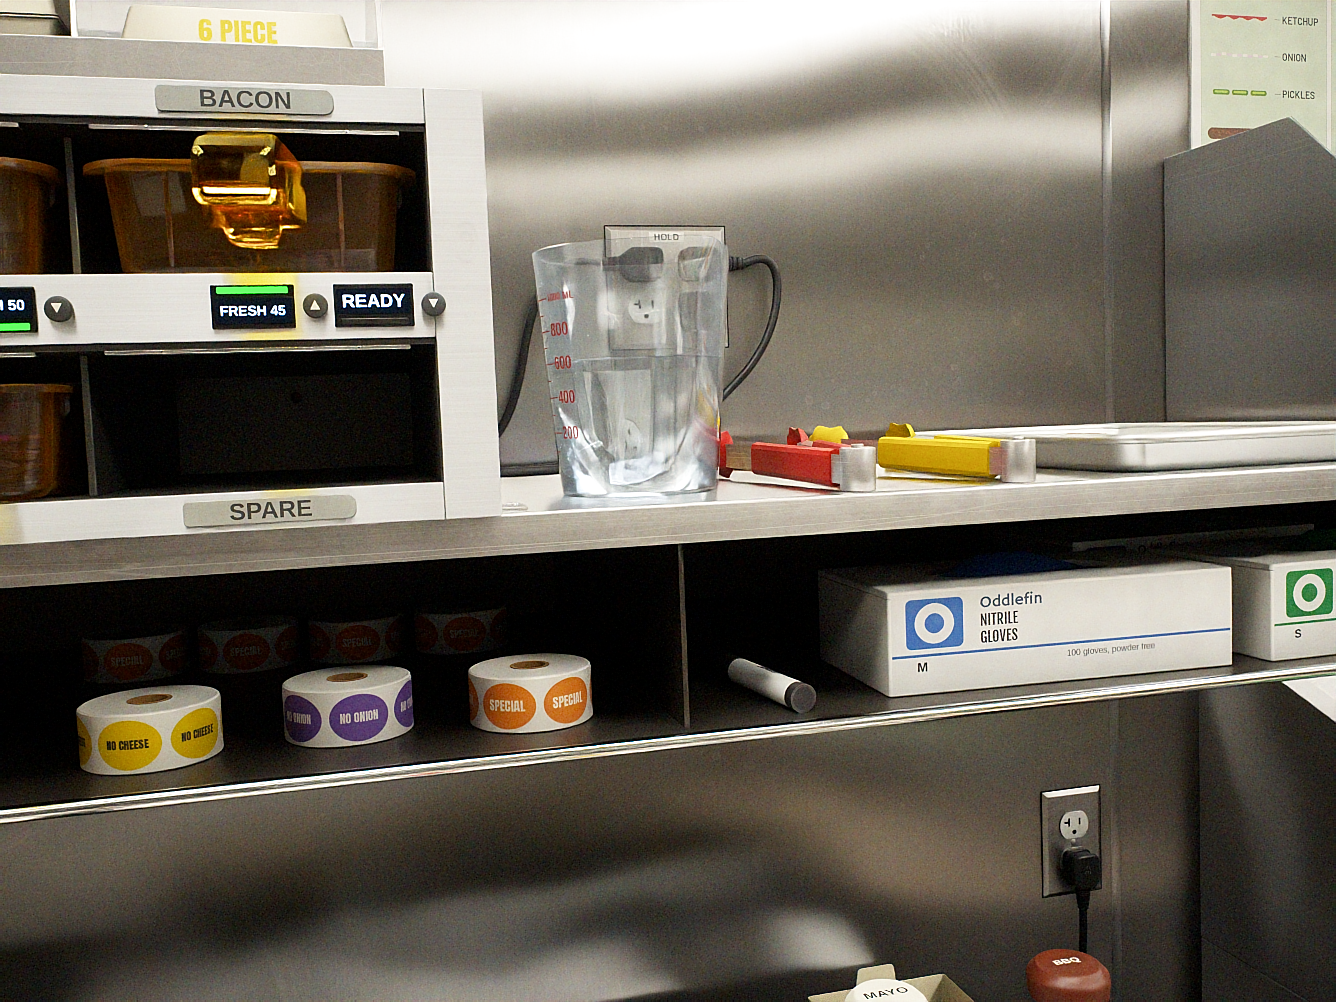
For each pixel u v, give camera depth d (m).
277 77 0.605
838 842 1.208
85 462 0.650
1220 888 1.270
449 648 0.915
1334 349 1.051
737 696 0.745
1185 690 0.739
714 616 1.045
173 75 0.593
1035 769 1.262
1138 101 1.248
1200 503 0.733
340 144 0.606
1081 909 1.260
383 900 1.094
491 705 0.678
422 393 0.729
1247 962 1.236
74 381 0.834
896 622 0.722
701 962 1.178
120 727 0.619
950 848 1.241
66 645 1.007
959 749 1.237
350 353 0.645
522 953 1.131
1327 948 1.130
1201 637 0.770
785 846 1.194
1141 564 0.800
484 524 0.622
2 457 0.664
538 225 1.095
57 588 1.003
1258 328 1.138
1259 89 1.279
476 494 0.600
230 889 1.059
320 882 1.079
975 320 1.214
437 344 0.591
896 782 1.221
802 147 1.156
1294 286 1.092
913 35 1.179
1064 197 1.232
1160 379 1.274
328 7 1.038
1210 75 1.263
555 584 1.106
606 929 1.151
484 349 0.597
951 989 1.074
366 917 1.091
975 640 0.734
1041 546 0.985
